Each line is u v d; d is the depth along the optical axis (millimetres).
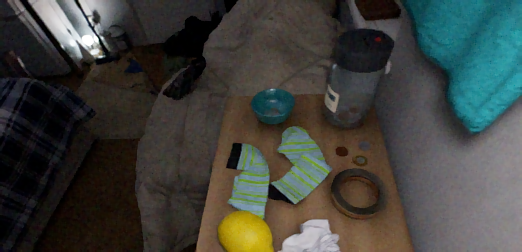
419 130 407
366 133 521
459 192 312
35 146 1326
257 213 424
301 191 454
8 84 1299
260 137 540
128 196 1544
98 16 2376
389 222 411
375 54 390
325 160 492
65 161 1548
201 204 1204
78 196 1579
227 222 365
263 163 485
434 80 368
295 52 763
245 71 752
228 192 470
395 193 439
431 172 373
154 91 2109
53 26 2194
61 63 2290
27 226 1299
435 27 183
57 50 2129
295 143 506
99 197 1560
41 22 1940
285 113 509
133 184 1592
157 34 2494
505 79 127
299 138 510
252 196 450
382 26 590
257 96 552
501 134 253
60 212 1524
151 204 1154
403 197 460
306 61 755
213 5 2219
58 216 1509
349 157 491
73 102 1513
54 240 1421
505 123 248
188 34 1724
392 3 612
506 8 123
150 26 2431
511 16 119
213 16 2158
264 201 438
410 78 438
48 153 1394
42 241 1424
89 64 2477
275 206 446
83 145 1686
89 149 1798
